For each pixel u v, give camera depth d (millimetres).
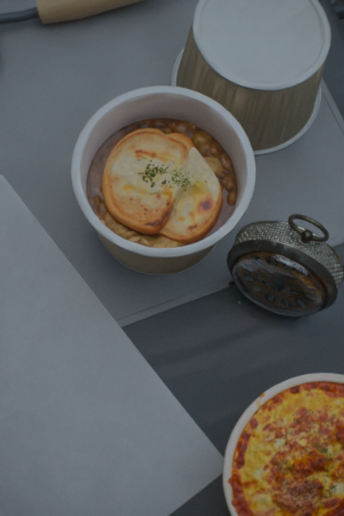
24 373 603
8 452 589
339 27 690
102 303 619
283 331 619
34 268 624
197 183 570
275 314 622
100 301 619
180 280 625
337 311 624
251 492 539
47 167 645
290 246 542
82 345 610
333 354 616
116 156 576
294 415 553
